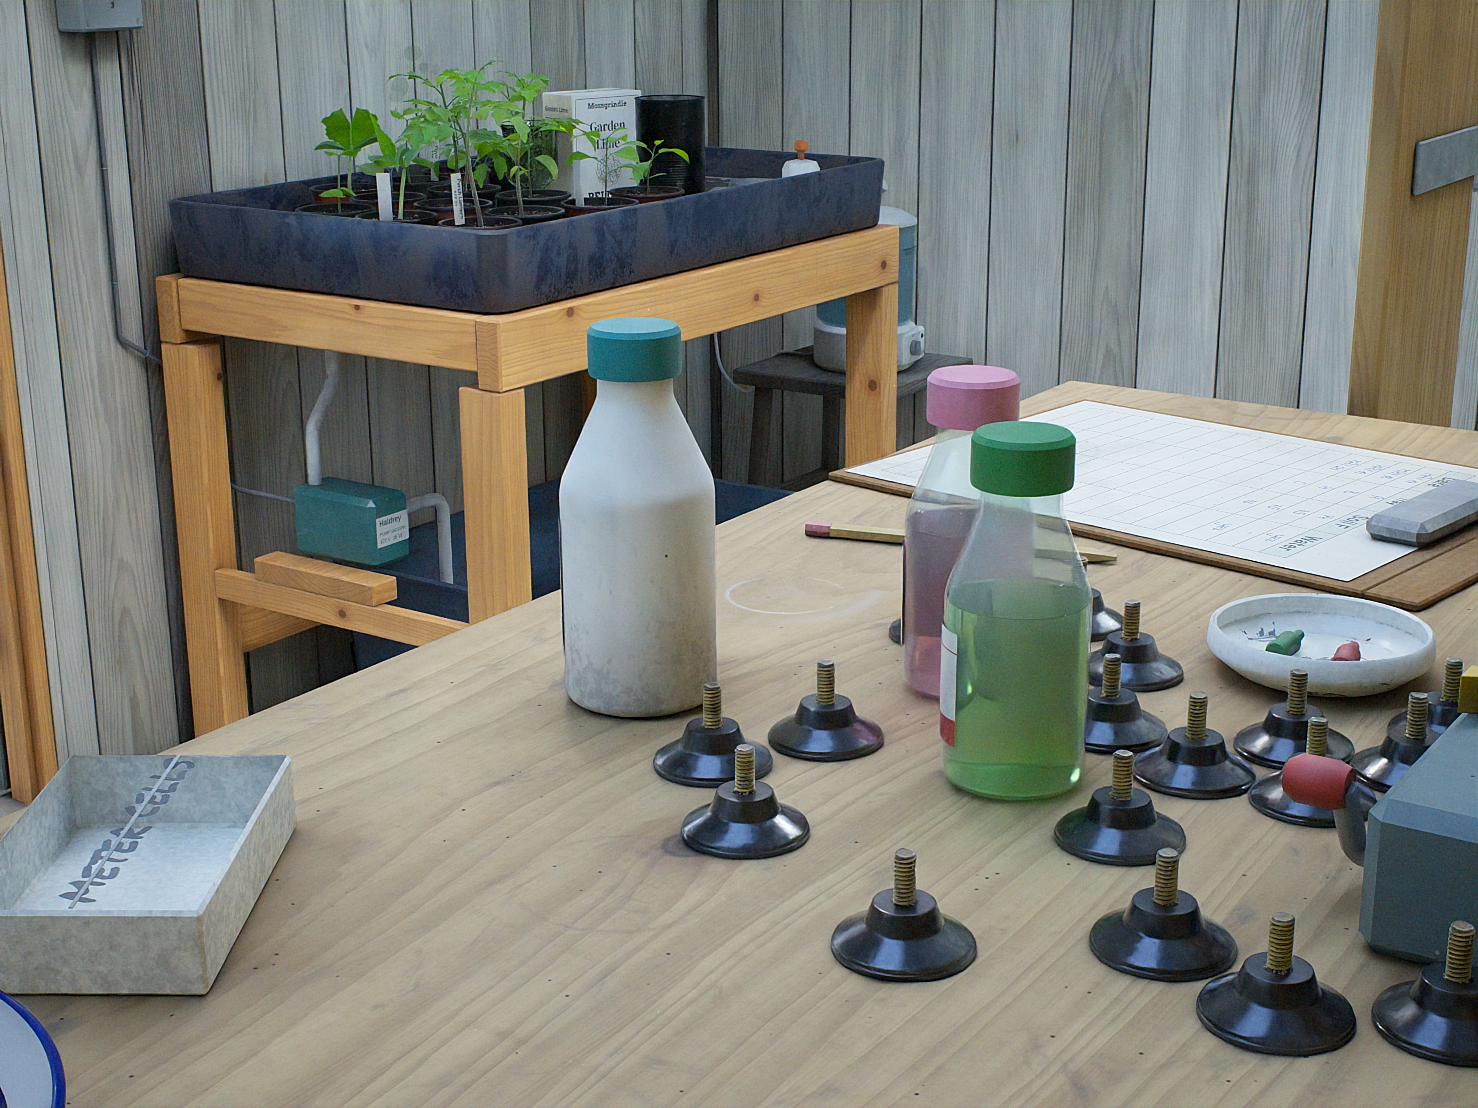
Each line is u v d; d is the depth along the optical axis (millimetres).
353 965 581
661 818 674
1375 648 811
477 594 2626
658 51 3710
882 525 996
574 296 2655
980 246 3618
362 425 3239
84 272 2760
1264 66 3266
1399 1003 544
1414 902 570
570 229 2598
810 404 3894
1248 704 768
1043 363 3605
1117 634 800
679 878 632
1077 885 626
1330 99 3221
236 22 2906
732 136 3846
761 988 567
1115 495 1027
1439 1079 521
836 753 718
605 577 740
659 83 3727
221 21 2884
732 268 2887
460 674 803
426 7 3210
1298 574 905
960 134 3587
